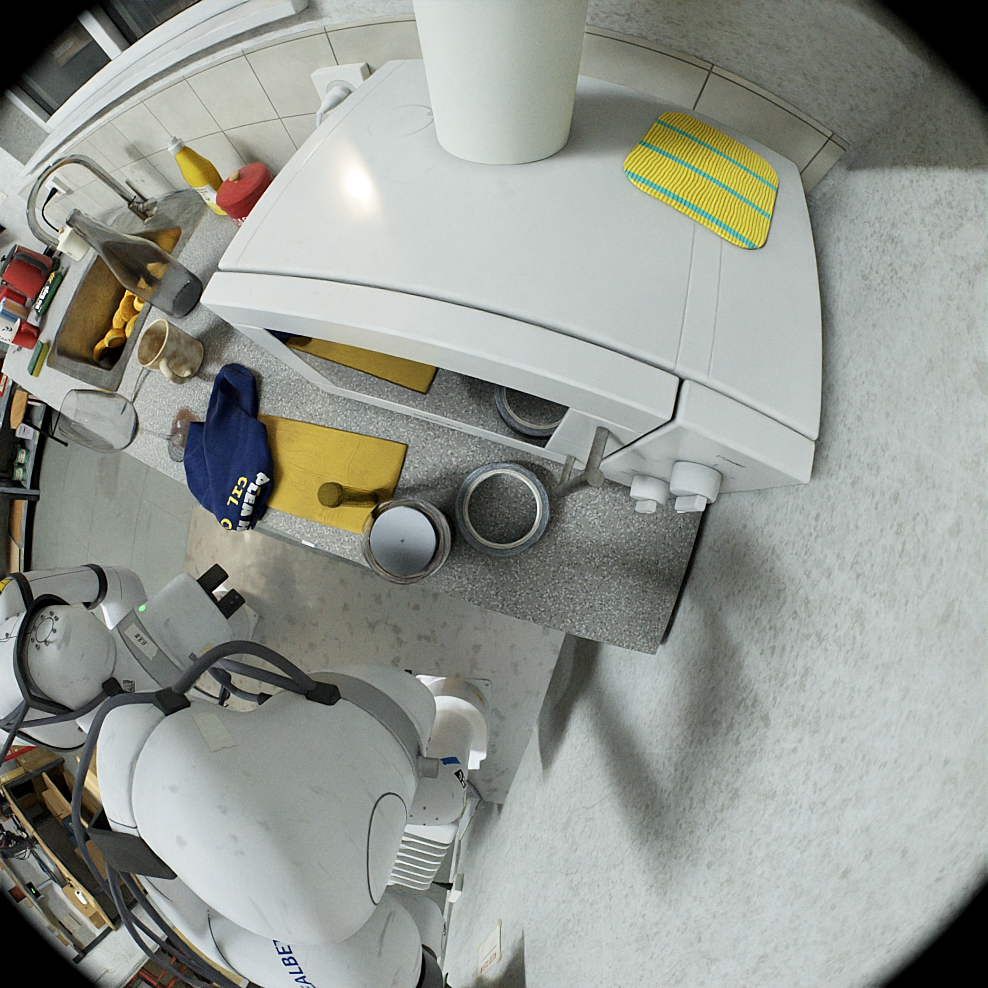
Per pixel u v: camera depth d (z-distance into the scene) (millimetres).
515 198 210
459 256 208
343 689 138
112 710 79
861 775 117
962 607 95
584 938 245
